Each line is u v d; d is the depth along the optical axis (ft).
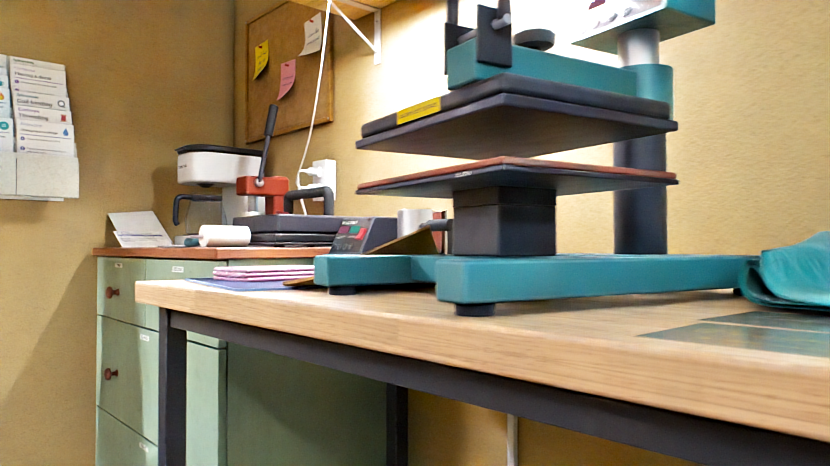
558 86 1.989
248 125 7.092
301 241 4.574
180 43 7.027
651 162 2.804
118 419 5.722
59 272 6.191
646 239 2.796
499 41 2.341
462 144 2.575
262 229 4.697
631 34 2.861
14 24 5.971
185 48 7.064
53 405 6.139
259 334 2.755
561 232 3.916
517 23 4.202
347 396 4.769
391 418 4.696
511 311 1.927
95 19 6.446
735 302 2.229
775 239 2.995
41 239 6.092
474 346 1.616
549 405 1.588
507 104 1.864
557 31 3.957
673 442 1.344
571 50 3.877
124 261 5.601
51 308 6.140
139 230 6.422
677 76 3.367
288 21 6.445
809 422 1.042
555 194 2.436
